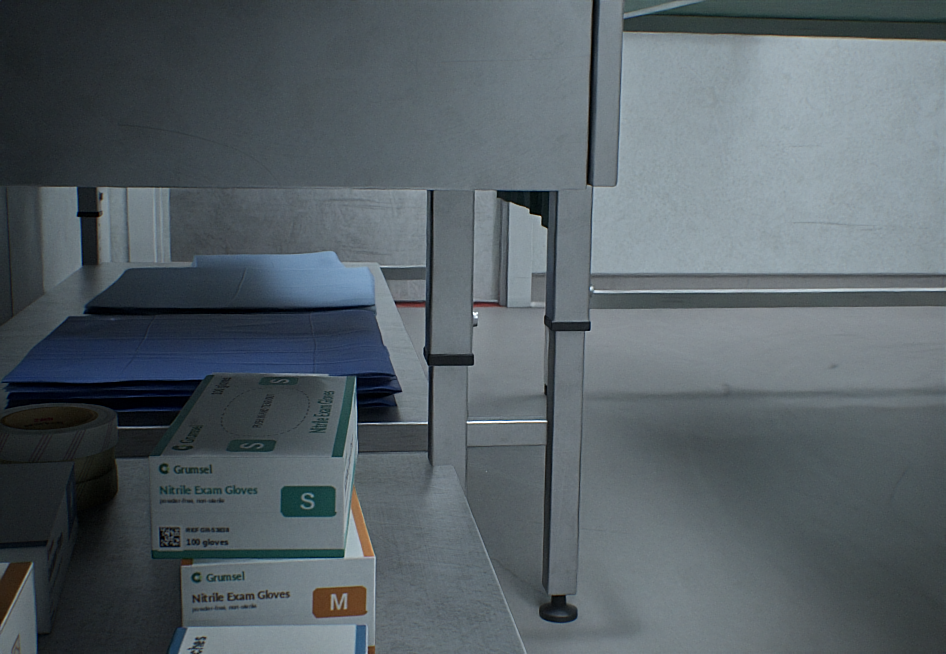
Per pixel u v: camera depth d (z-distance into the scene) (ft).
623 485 6.727
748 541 5.895
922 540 5.951
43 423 3.834
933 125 12.785
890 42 12.570
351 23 2.379
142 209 11.866
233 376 3.343
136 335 5.657
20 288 8.217
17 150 2.341
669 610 5.073
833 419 8.235
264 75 2.375
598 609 5.070
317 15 2.368
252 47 2.363
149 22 2.331
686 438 7.700
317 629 2.108
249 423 2.863
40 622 2.781
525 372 9.504
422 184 2.451
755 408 8.498
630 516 6.222
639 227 12.570
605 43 2.457
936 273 13.056
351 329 5.815
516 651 2.745
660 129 12.420
